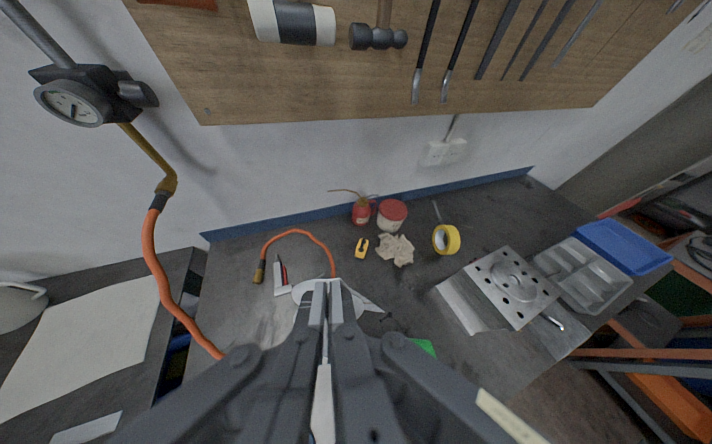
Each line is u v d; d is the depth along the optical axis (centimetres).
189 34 22.9
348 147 49.1
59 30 21.6
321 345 7.2
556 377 109.8
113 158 32.9
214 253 55.6
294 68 29.2
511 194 91.9
